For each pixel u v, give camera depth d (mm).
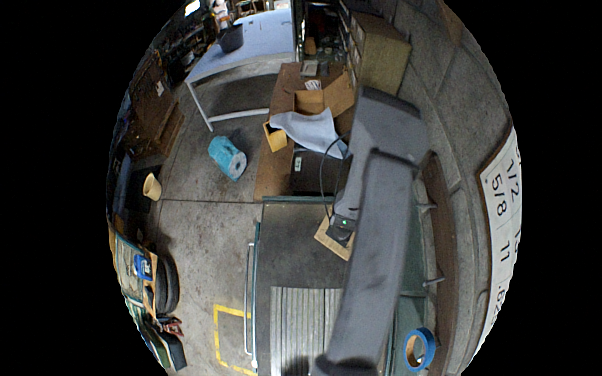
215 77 2572
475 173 221
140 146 1824
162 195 1691
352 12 480
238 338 1195
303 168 760
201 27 2281
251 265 1450
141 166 1905
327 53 1248
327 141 805
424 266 407
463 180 266
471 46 115
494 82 88
